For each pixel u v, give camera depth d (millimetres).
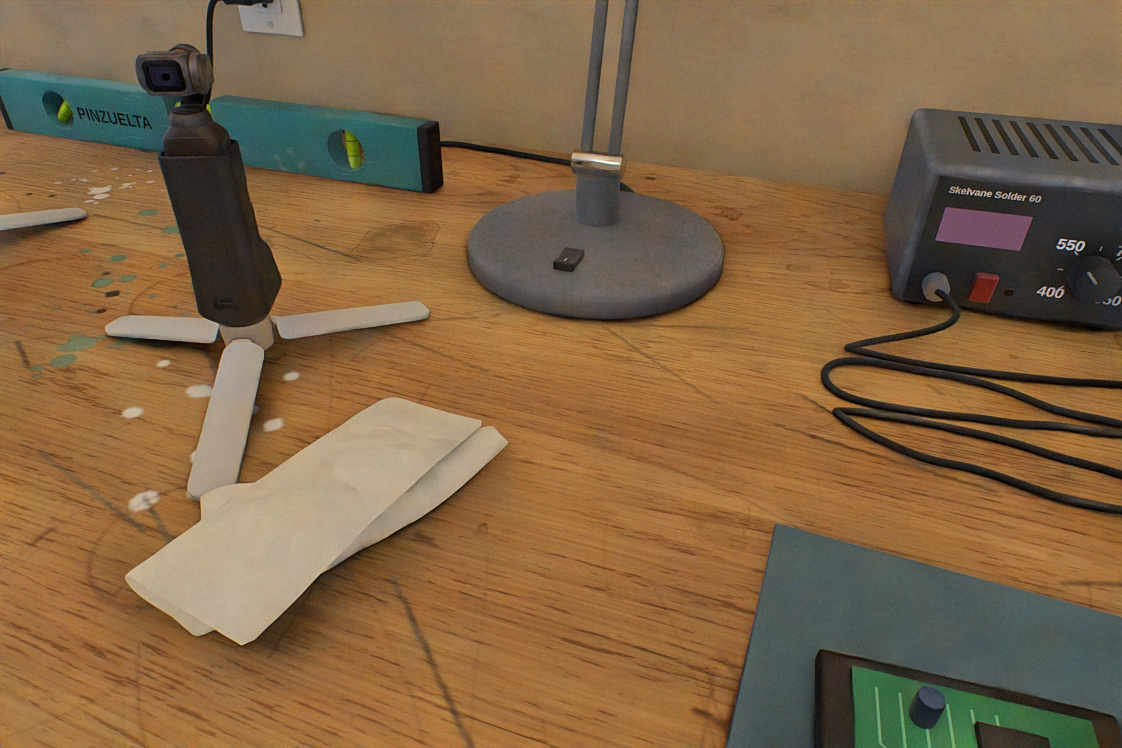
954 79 580
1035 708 236
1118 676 257
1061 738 229
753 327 446
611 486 334
